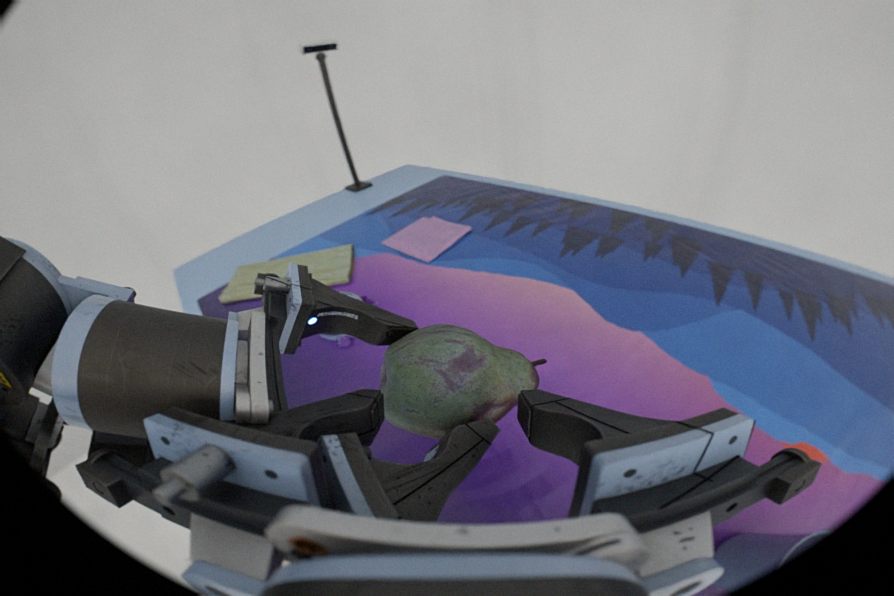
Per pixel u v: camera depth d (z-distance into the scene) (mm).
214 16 573
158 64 525
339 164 1227
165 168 679
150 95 552
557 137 857
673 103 594
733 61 439
